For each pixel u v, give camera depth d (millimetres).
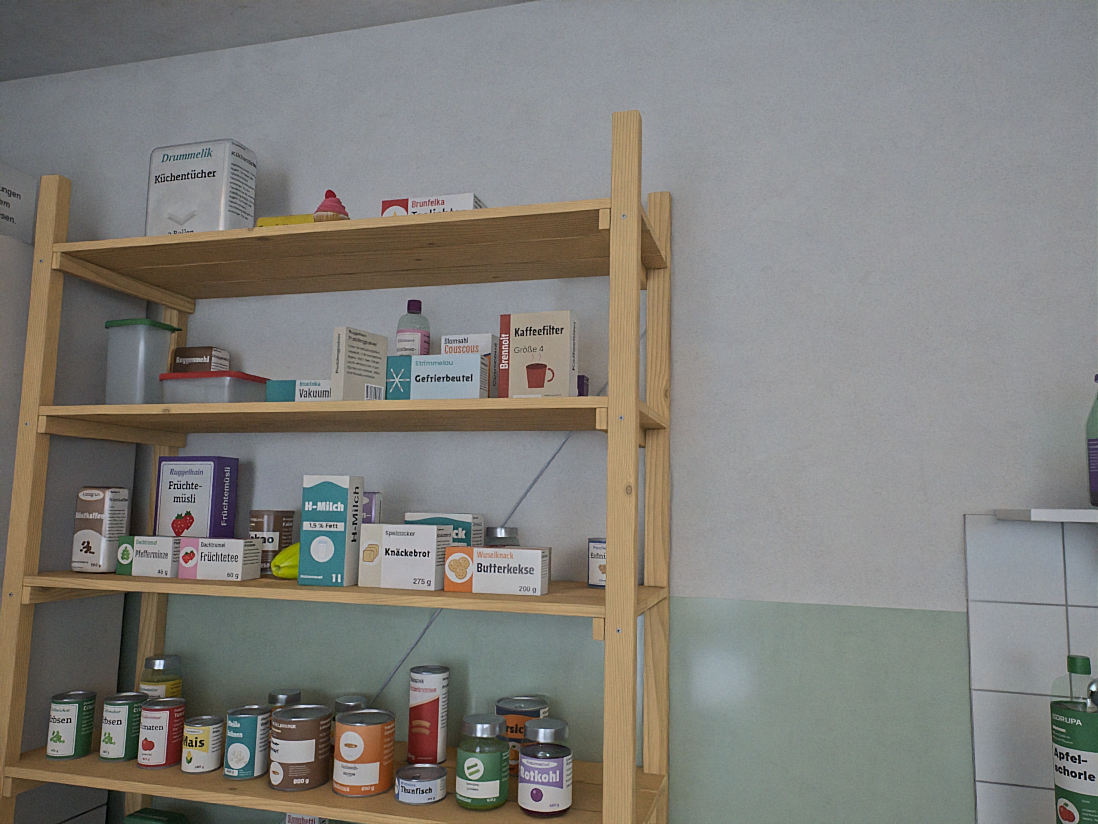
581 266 1623
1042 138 1492
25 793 1628
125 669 1906
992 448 1458
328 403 1405
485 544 1699
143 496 1947
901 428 1503
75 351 1746
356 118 1899
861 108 1586
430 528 1416
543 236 1448
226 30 1945
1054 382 1443
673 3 1715
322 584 1446
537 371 1438
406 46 1882
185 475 1765
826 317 1561
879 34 1592
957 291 1502
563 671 1624
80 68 2135
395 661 1725
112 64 2111
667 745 1534
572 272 1665
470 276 1710
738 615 1545
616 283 1284
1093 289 1443
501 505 1699
